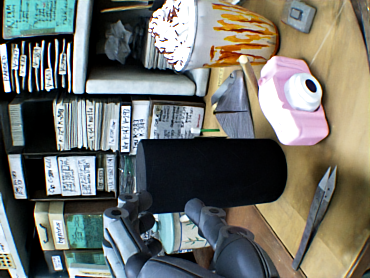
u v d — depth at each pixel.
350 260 0.219
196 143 0.297
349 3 0.208
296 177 0.301
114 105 0.497
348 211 0.227
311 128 0.239
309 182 0.280
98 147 0.518
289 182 0.313
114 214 0.176
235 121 0.428
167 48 0.284
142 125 0.528
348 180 0.228
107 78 0.477
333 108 0.245
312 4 0.256
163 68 0.544
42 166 0.662
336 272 0.235
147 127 0.534
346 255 0.225
